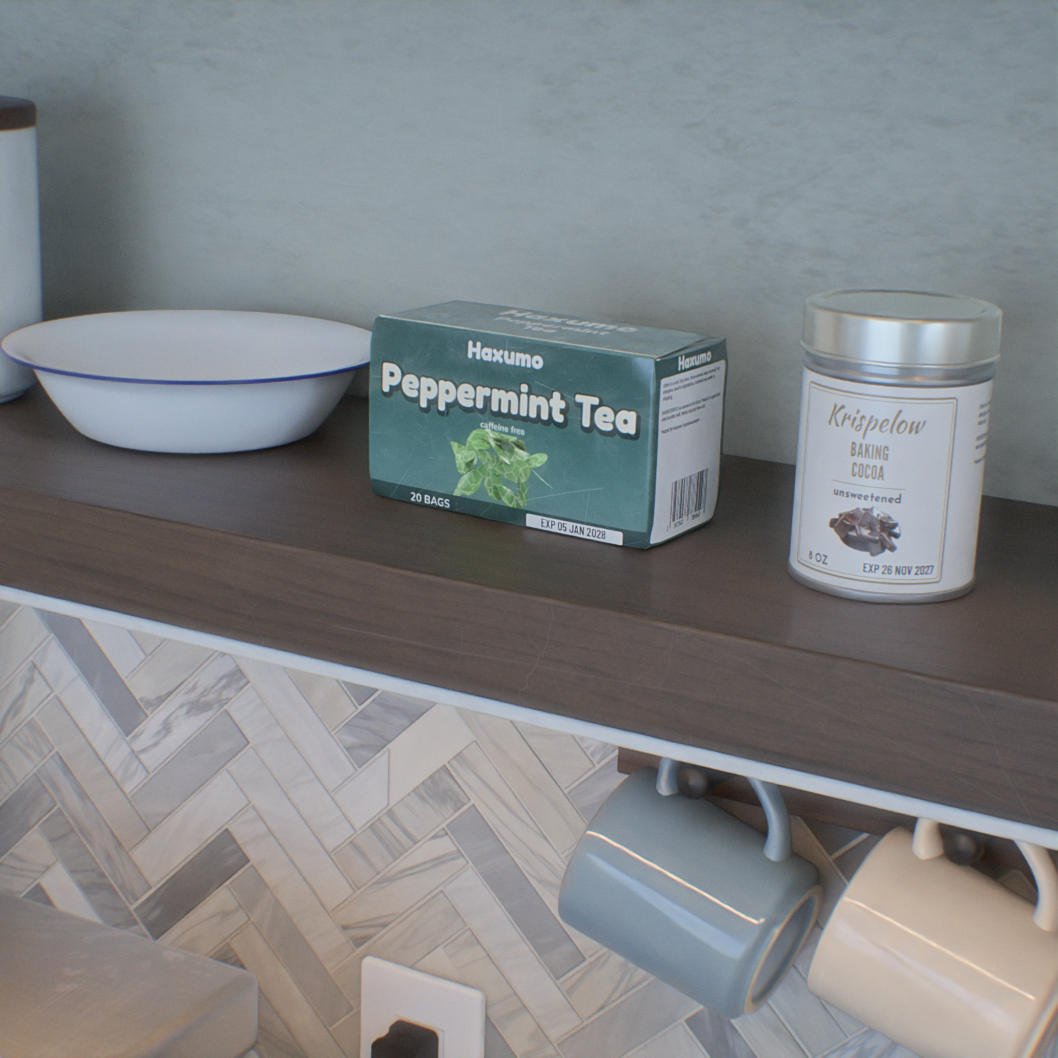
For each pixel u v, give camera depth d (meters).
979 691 0.667
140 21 1.084
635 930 0.924
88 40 1.104
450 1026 1.116
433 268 1.028
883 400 0.730
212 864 1.184
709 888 0.910
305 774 1.134
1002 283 0.887
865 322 0.725
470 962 1.106
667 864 0.918
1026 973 0.847
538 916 1.077
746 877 0.912
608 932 0.935
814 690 0.696
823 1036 1.007
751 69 0.922
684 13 0.932
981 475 0.758
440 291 1.029
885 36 0.888
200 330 1.044
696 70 0.935
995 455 0.906
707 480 0.836
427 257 1.029
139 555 0.834
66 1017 0.931
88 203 1.129
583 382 0.800
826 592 0.758
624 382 0.791
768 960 0.925
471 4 0.984
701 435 0.824
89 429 0.932
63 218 1.141
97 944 0.999
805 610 0.738
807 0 0.902
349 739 1.113
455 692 0.774
